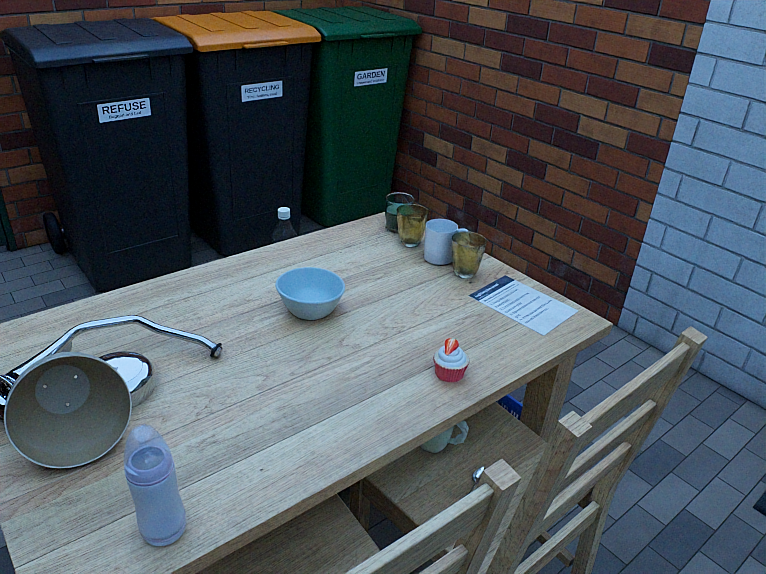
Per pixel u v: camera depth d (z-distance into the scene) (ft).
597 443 3.312
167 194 8.546
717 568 5.388
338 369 3.873
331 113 9.659
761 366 7.178
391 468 4.342
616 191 8.077
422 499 4.120
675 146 7.243
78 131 7.363
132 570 2.609
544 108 8.568
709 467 6.451
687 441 6.778
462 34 9.335
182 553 2.698
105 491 2.959
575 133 8.315
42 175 9.411
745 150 6.621
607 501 4.211
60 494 2.923
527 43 8.460
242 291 4.596
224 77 8.227
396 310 4.487
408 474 4.302
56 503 2.877
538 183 9.049
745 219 6.841
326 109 9.609
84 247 8.276
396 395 3.693
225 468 3.136
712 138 6.868
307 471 3.151
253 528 2.844
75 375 3.677
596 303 8.856
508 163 9.390
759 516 5.907
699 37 6.642
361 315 4.407
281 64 8.672
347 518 3.956
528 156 9.070
